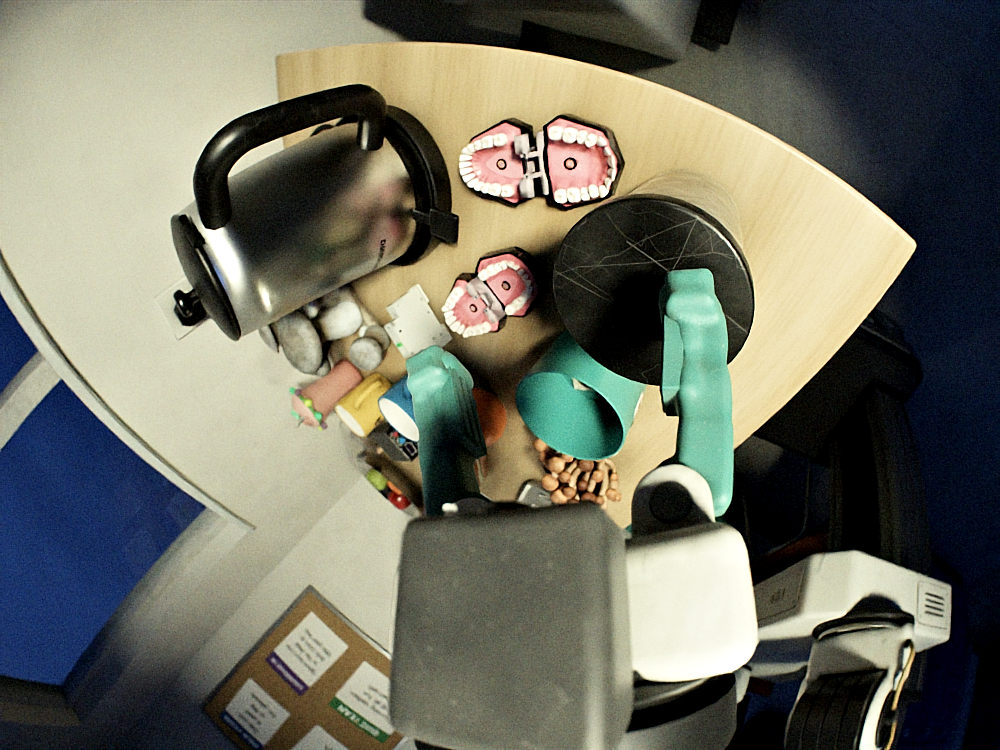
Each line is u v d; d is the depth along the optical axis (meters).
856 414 0.565
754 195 0.171
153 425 0.398
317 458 0.891
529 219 0.278
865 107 0.362
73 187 0.159
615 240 0.125
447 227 0.277
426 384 0.121
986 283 0.303
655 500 0.069
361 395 0.550
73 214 0.175
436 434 0.110
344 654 0.780
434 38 0.474
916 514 0.295
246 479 0.661
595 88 0.183
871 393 0.521
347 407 0.565
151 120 0.208
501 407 0.433
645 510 0.069
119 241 0.250
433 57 0.217
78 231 0.190
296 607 0.839
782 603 0.267
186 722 0.440
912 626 0.120
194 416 0.476
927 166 0.320
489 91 0.219
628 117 0.186
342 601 0.898
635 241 0.121
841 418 0.617
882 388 0.500
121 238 0.251
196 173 0.132
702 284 0.090
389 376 0.611
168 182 0.276
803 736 0.122
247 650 0.705
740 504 1.286
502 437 0.520
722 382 0.079
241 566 0.743
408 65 0.231
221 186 0.149
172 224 0.171
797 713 0.149
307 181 0.212
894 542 0.291
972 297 0.355
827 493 0.989
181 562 0.586
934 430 0.578
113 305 0.275
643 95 0.171
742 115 0.572
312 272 0.239
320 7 0.282
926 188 0.351
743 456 1.161
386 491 1.105
